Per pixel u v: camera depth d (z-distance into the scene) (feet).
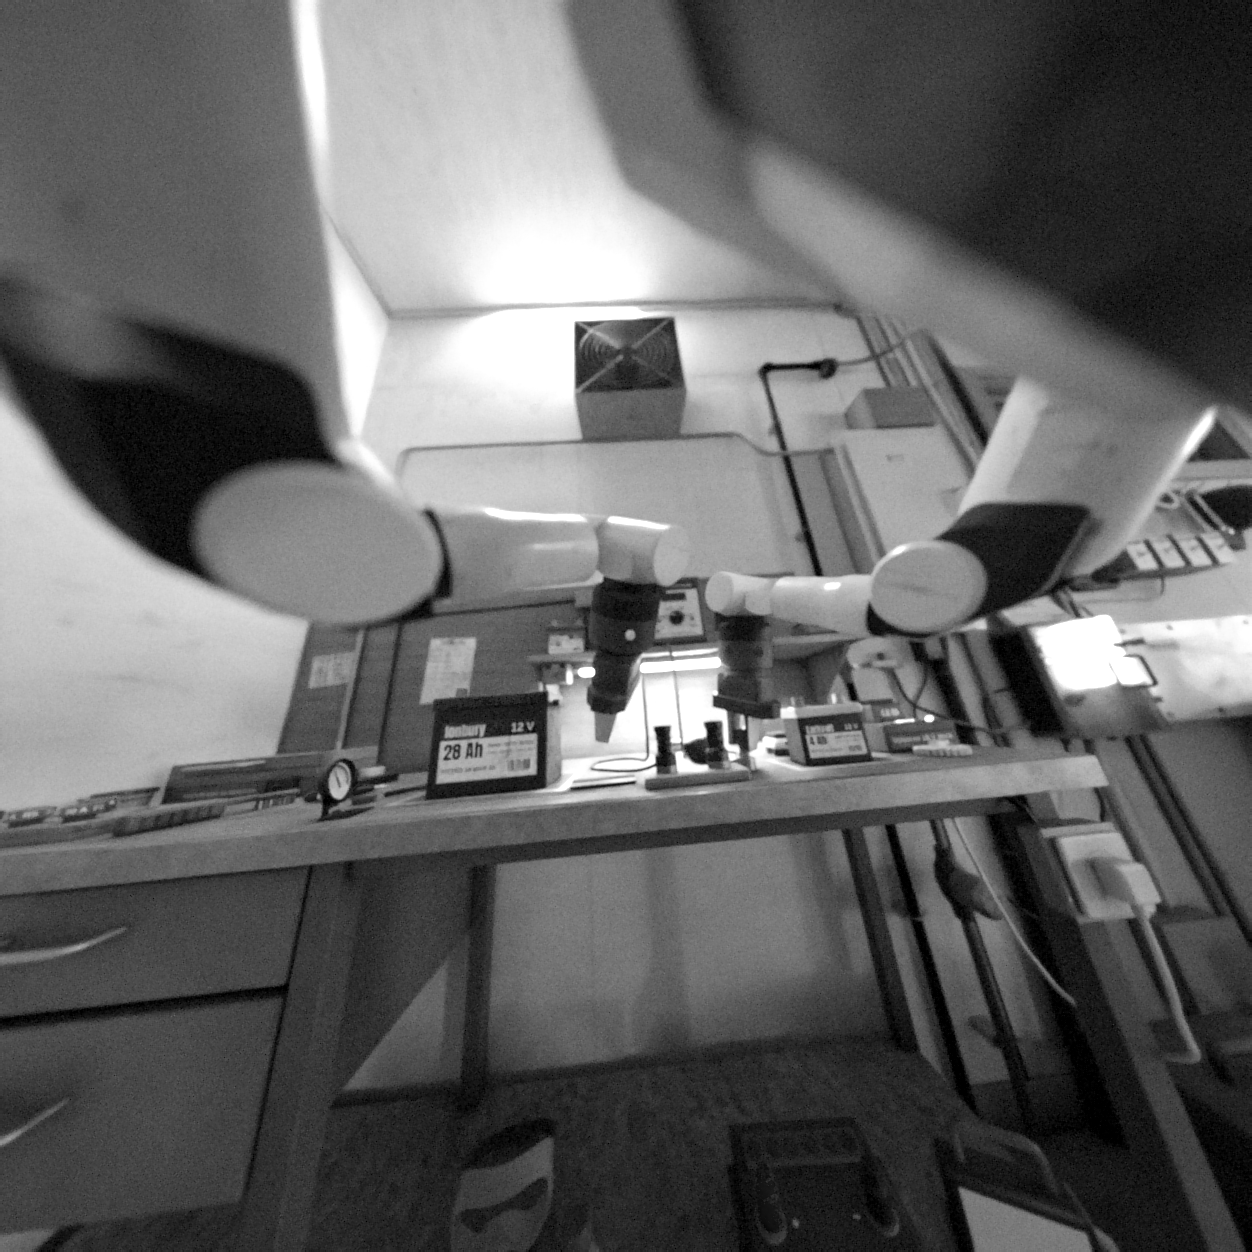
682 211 0.326
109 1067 1.084
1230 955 2.443
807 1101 1.977
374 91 3.223
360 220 4.009
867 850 2.579
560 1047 2.378
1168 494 3.813
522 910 2.630
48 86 0.228
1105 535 0.641
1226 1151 1.375
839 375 4.658
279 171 0.313
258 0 0.268
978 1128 1.333
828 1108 1.934
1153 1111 1.106
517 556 0.757
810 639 2.524
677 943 2.581
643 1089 2.116
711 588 1.635
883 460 3.675
